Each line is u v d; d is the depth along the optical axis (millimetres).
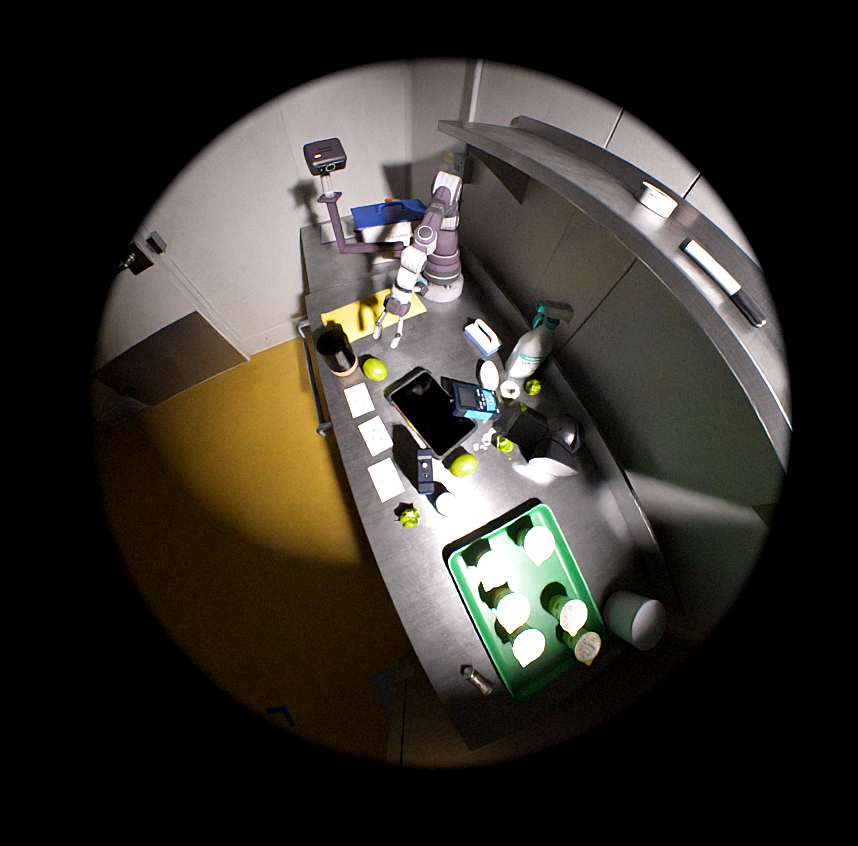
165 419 1358
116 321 743
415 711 578
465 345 695
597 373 562
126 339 855
